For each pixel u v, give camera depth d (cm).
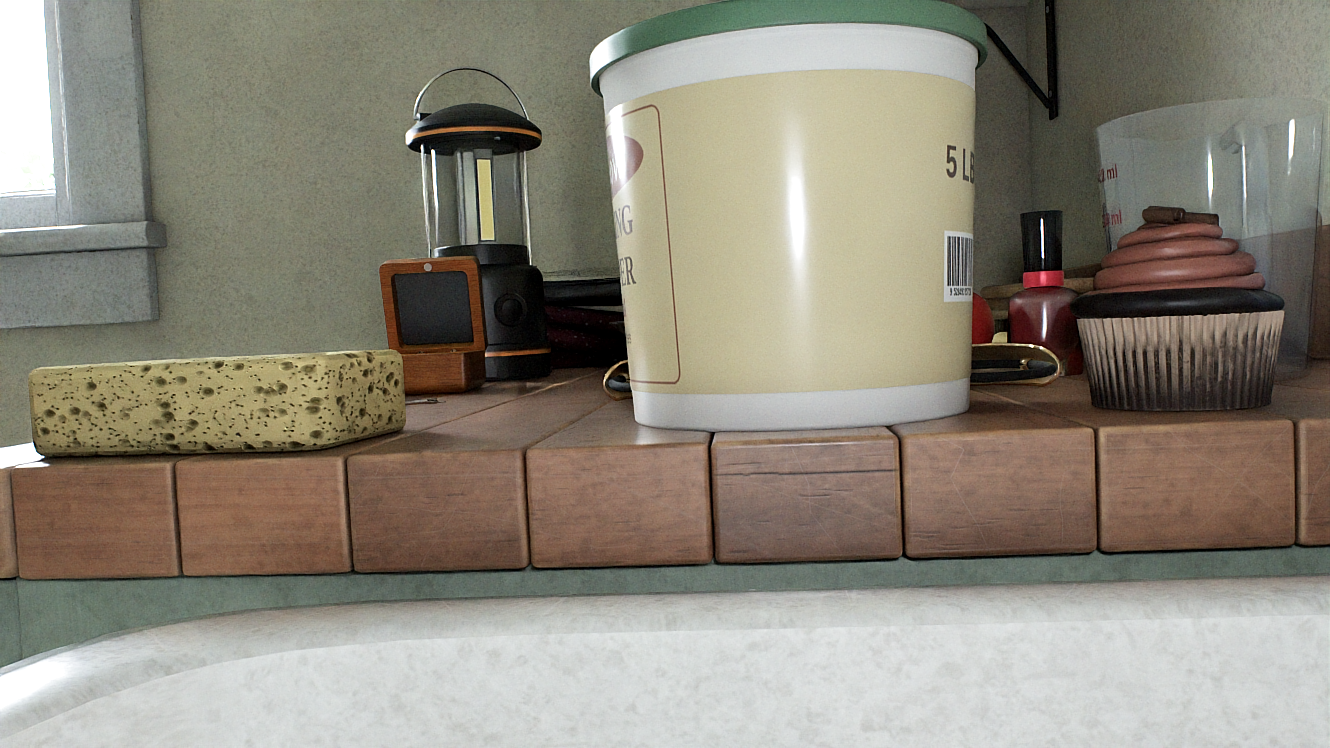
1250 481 29.2
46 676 22.5
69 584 33.8
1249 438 29.1
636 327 35.7
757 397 32.5
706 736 25.2
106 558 32.3
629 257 35.5
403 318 68.3
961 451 29.9
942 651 24.7
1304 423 29.0
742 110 31.6
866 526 30.2
